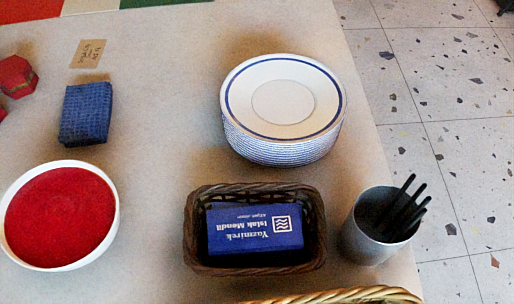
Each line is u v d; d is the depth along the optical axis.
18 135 0.569
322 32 0.676
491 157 1.576
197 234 0.465
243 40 0.666
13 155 0.550
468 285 1.304
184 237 0.440
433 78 1.801
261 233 0.435
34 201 0.453
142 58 0.646
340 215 0.502
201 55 0.648
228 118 0.491
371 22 2.001
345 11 2.045
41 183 0.466
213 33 0.676
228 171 0.536
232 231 0.436
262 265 0.467
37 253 0.420
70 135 0.539
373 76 1.804
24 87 0.594
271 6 0.713
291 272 0.417
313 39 0.667
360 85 0.614
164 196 0.517
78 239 0.429
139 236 0.488
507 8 1.989
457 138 1.626
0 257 0.470
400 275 0.460
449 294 1.290
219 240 0.431
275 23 0.688
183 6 0.715
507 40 1.954
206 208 0.489
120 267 0.467
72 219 0.442
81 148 0.556
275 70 0.540
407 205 0.402
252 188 0.472
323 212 0.454
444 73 1.819
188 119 0.581
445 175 1.534
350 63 0.638
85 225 0.438
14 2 0.737
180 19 0.696
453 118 1.680
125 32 0.681
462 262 1.349
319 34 0.674
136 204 0.511
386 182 0.526
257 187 0.471
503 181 1.517
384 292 0.385
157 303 0.445
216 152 0.551
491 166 1.554
